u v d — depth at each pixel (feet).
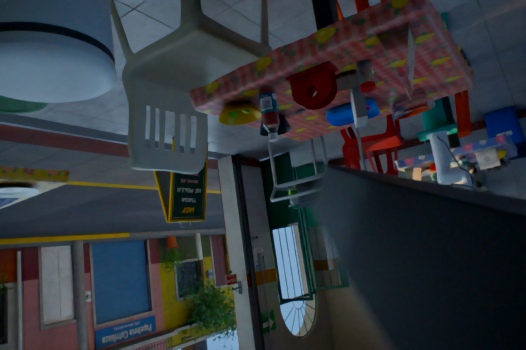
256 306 14.999
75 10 3.307
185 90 6.113
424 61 3.891
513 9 8.330
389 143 11.646
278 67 3.628
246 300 15.236
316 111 4.819
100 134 11.846
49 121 10.421
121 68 8.293
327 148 17.481
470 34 9.089
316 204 0.271
